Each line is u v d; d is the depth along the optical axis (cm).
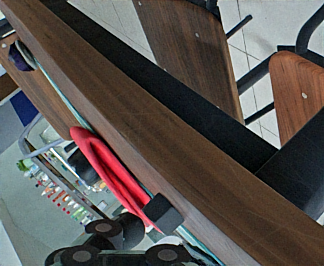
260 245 13.5
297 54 54.2
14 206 454.6
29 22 24.8
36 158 218.8
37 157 235.7
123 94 18.6
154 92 25.0
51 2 35.7
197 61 76.8
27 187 463.9
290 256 13.2
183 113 23.6
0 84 444.2
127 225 19.7
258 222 14.1
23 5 27.0
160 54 90.4
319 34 110.1
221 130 22.7
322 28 107.2
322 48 113.9
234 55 156.3
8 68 63.1
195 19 64.0
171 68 91.8
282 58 54.2
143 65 26.9
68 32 23.1
